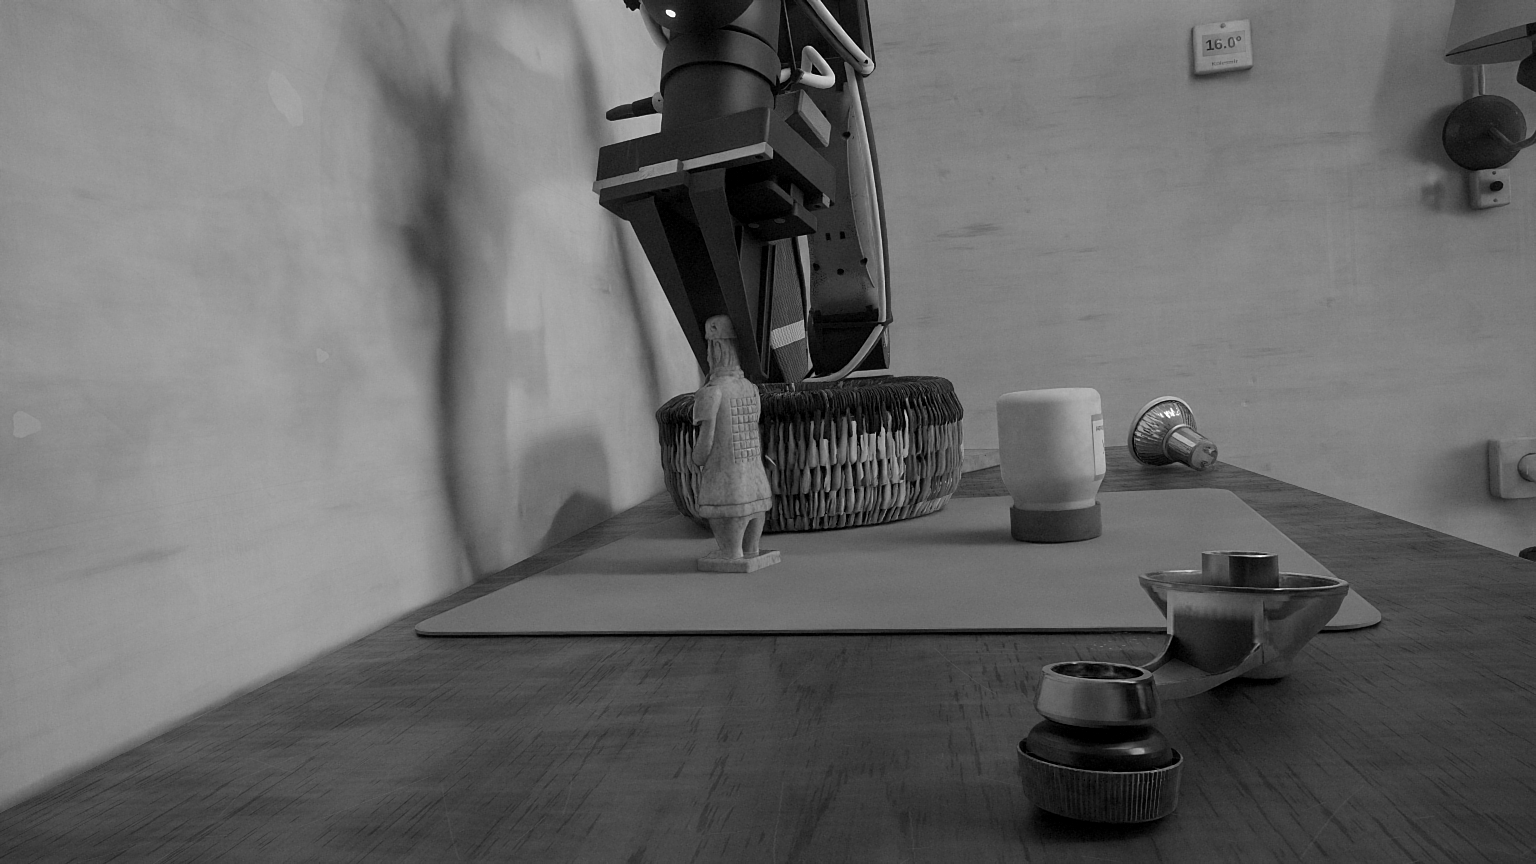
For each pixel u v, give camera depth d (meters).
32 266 0.304
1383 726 0.250
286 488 0.415
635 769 0.260
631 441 0.903
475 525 0.584
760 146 0.466
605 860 0.211
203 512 0.367
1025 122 1.548
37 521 0.299
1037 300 1.559
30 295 0.302
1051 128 1.543
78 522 0.313
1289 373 1.512
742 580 0.483
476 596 0.506
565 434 0.739
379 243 0.501
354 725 0.314
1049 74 1.539
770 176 0.496
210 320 0.378
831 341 0.901
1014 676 0.312
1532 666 0.285
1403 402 1.492
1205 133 1.511
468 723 0.308
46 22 0.315
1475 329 1.473
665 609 0.433
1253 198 1.506
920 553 0.517
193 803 0.260
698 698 0.315
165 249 0.358
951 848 0.204
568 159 0.789
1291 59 1.489
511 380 0.650
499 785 0.256
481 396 0.604
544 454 0.696
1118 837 0.204
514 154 0.681
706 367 0.528
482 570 0.589
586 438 0.784
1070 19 1.530
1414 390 1.489
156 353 0.350
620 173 0.507
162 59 0.363
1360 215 1.486
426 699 0.336
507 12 0.687
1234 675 0.257
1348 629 0.334
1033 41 1.539
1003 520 0.603
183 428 0.360
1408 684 0.278
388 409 0.499
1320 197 1.493
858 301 0.876
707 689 0.323
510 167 0.673
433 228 0.559
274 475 0.408
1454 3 1.454
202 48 0.384
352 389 0.468
